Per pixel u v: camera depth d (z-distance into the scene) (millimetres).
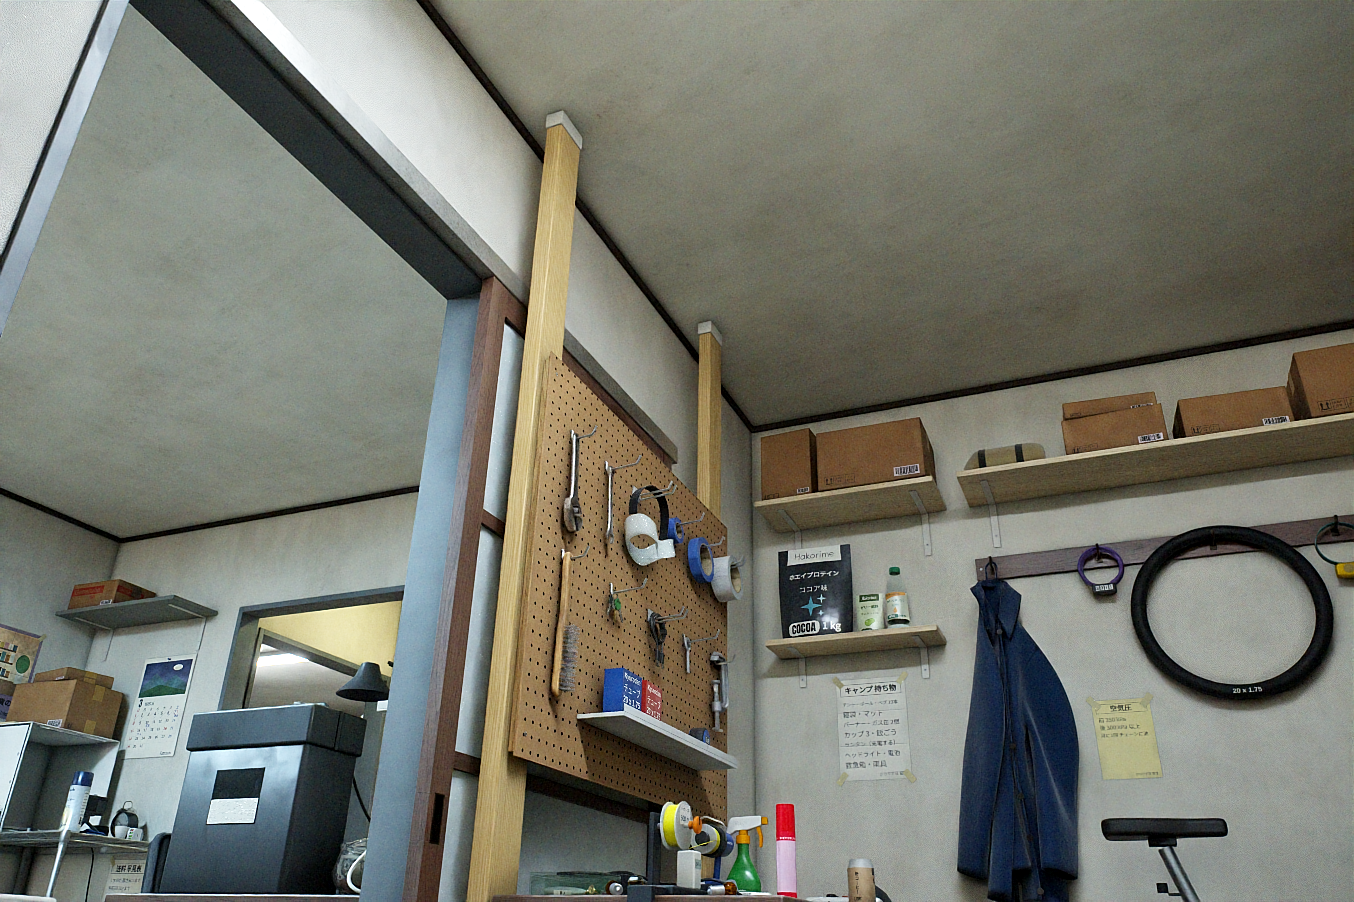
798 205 2576
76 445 3910
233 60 1555
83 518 4579
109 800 4134
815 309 2983
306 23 1692
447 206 1925
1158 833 2294
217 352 3275
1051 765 2730
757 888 2308
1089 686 2842
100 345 3253
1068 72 2172
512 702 1728
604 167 2469
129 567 4695
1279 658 2683
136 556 4708
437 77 2050
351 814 4829
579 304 2495
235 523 4529
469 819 1709
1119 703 2792
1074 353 3161
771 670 3237
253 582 4330
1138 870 2609
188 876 1868
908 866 2833
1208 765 2645
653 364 2881
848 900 2083
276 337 3187
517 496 1884
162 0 1458
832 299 2936
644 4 2044
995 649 2873
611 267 2715
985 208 2568
